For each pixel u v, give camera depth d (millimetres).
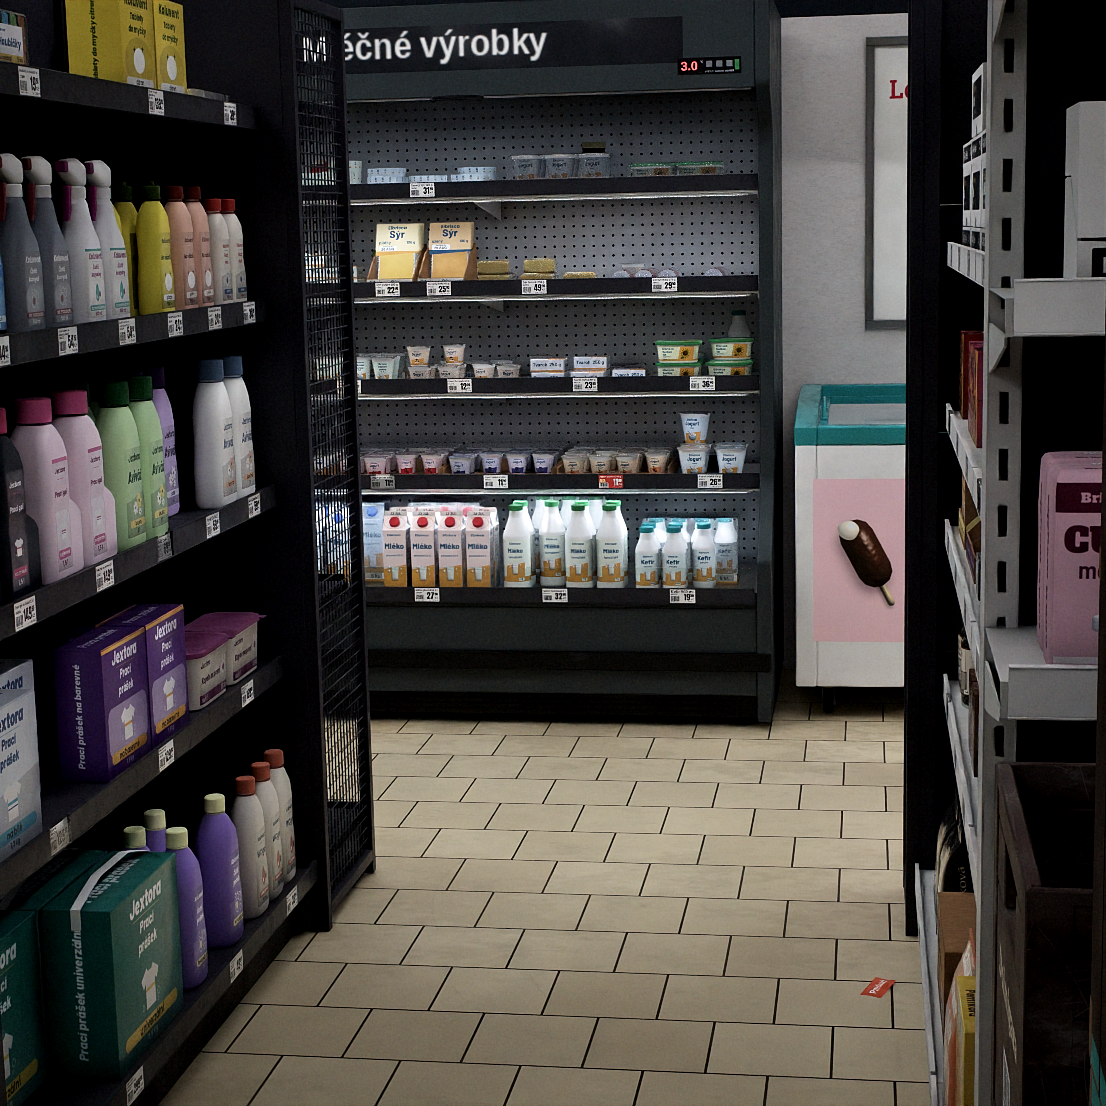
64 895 3083
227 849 3575
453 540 5768
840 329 6185
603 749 5439
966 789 3085
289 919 4018
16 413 2914
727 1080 3329
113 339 3083
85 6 3180
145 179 3875
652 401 6169
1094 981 925
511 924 4094
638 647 5606
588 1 5376
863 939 3964
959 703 3689
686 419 5845
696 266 6082
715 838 4633
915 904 3963
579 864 4468
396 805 4956
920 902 3711
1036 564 1792
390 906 4220
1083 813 1534
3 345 2690
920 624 3872
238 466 3797
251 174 3842
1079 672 1568
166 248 3389
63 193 3029
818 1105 3227
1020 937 1309
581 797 4989
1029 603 1799
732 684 5583
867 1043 3465
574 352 6181
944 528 3866
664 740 5518
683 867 4431
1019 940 1317
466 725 5734
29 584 2836
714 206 6044
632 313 6134
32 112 3361
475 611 5661
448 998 3710
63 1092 3008
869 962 3841
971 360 3323
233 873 3596
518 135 6098
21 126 3666
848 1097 3254
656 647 5598
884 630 5622
